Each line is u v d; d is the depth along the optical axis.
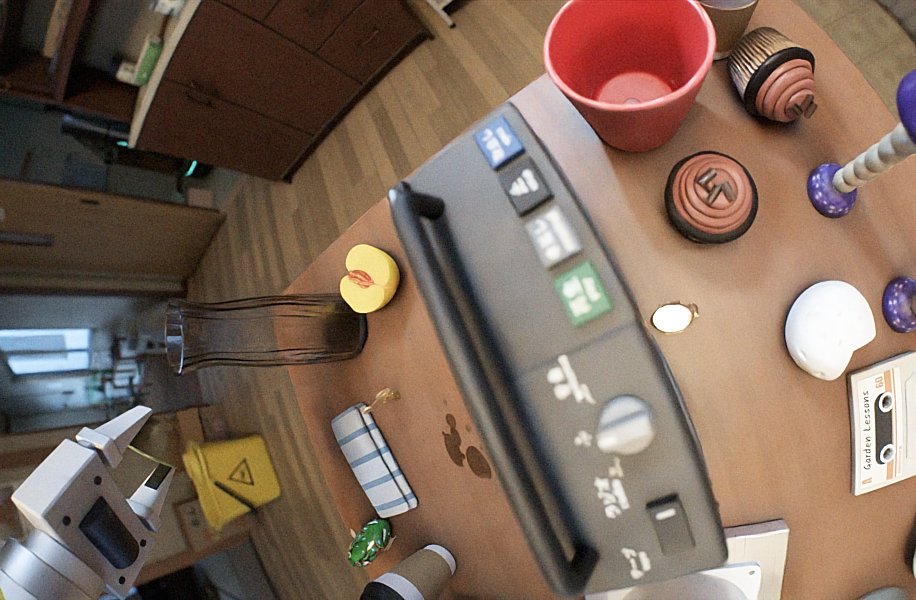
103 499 0.128
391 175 1.296
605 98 0.248
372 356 0.381
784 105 0.152
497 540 0.298
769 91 0.153
